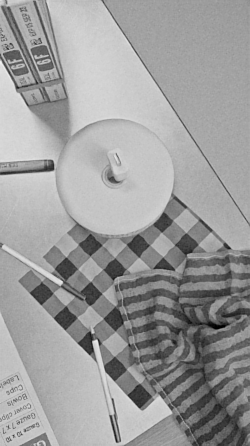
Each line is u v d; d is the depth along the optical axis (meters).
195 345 0.594
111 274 0.626
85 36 0.670
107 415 0.606
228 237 0.634
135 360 0.602
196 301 0.607
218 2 1.600
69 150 0.607
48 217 0.638
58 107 0.657
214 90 1.561
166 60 1.575
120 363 0.613
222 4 1.599
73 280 0.627
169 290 0.609
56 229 0.636
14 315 0.622
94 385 0.611
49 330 0.620
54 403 0.608
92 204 0.598
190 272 0.610
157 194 0.598
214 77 1.567
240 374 0.573
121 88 0.660
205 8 1.597
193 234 0.633
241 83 1.564
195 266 0.612
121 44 0.668
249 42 1.581
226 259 0.615
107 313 0.621
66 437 0.603
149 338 0.613
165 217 0.637
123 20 1.593
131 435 0.603
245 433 0.532
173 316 0.611
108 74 0.663
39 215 0.639
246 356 0.561
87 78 0.662
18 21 0.459
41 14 0.458
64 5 0.676
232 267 0.610
